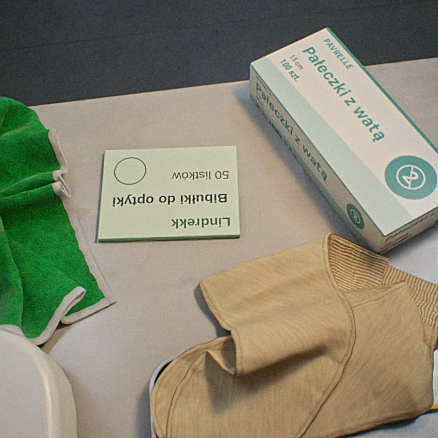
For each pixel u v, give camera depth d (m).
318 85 0.415
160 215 0.412
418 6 1.715
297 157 0.430
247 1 1.748
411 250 0.399
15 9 1.767
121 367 0.370
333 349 0.346
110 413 0.357
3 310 0.365
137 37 1.698
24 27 1.732
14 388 0.312
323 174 0.401
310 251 0.385
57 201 0.410
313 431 0.340
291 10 1.725
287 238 0.406
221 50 1.665
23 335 0.356
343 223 0.410
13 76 1.648
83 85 1.625
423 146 0.389
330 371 0.345
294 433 0.338
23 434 0.301
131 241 0.409
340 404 0.344
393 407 0.338
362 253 0.386
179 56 1.660
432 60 0.473
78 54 1.677
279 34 1.684
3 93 1.622
